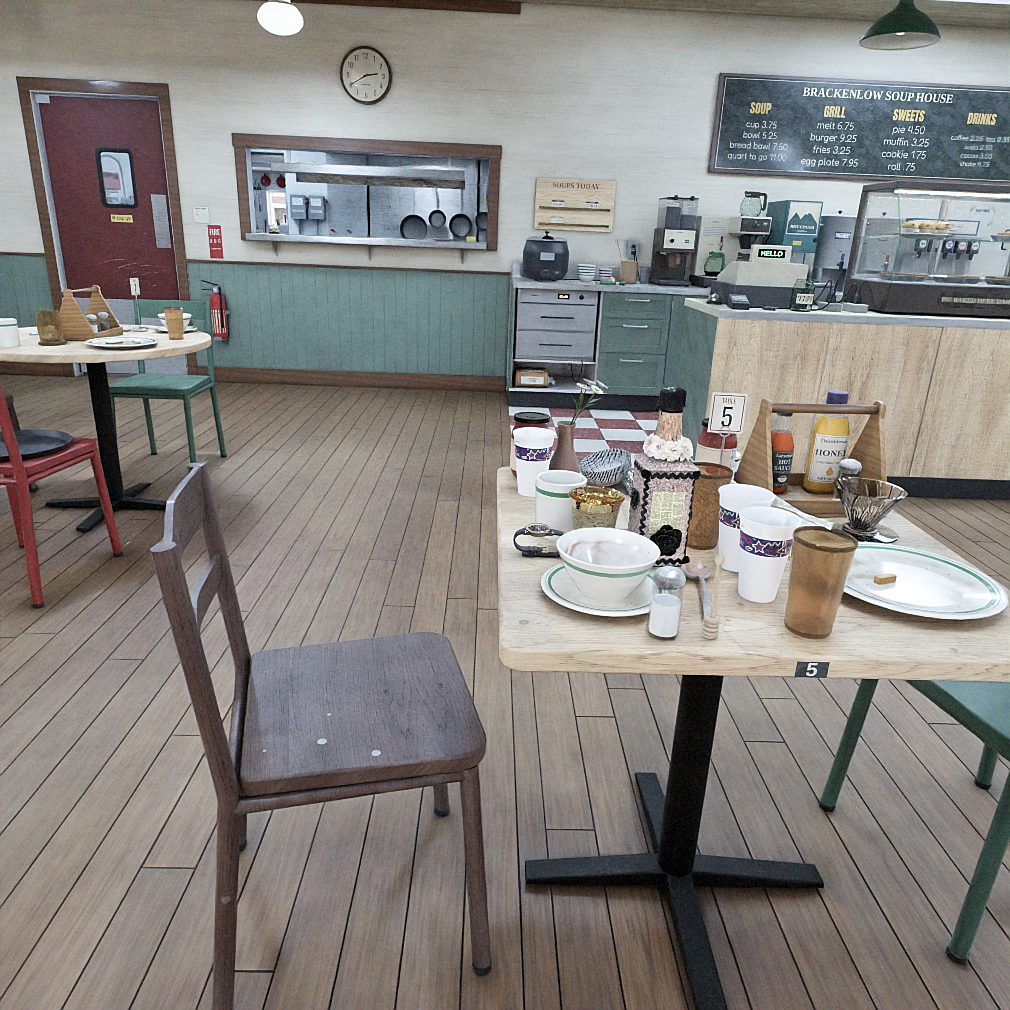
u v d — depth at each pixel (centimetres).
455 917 141.7
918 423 383.2
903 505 382.9
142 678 211.6
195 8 522.9
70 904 141.1
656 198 571.4
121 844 155.1
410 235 841.1
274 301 591.2
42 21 523.7
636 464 113.3
